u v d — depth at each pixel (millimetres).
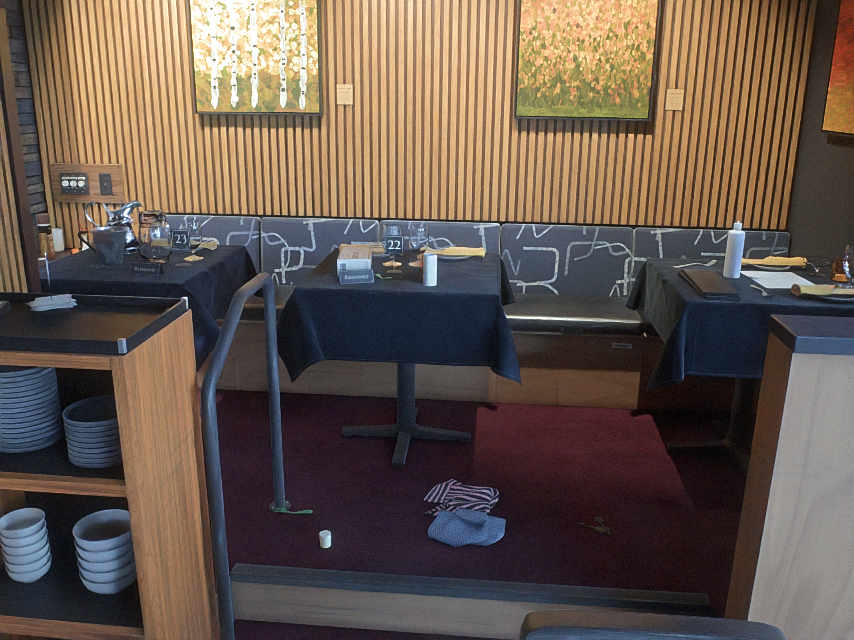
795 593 1882
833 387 1719
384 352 2784
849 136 3111
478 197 3932
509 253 3935
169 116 3969
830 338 1673
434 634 2350
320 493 2826
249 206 4071
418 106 3826
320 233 4000
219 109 3879
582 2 3576
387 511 2711
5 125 2566
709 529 2617
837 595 1873
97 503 2155
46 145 4075
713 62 3638
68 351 1628
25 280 2712
